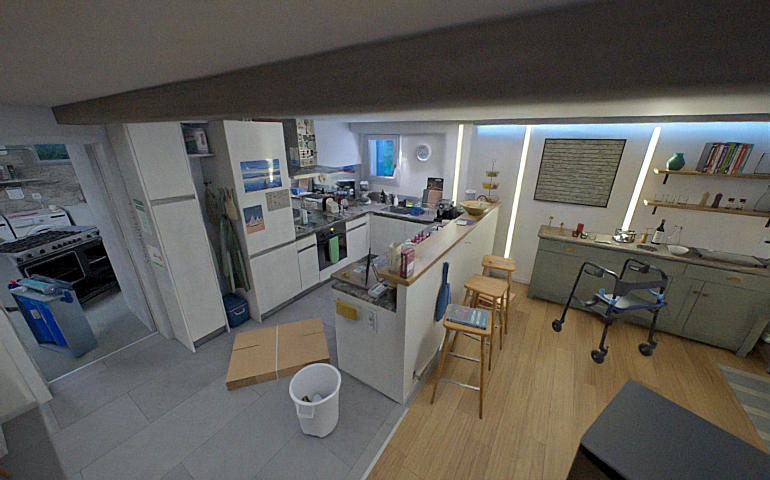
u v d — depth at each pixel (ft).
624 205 10.765
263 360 8.559
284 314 11.297
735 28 1.062
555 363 8.930
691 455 4.326
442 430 6.902
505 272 14.109
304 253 11.836
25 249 10.767
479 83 1.586
